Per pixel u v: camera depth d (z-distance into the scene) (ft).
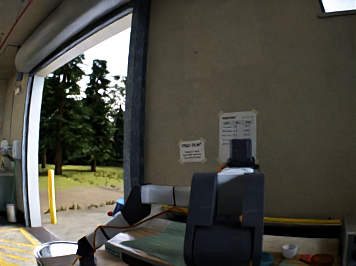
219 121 4.875
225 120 4.798
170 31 5.845
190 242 0.846
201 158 5.058
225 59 4.883
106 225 2.458
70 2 6.864
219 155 4.820
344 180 3.360
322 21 3.659
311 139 3.782
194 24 5.417
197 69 5.279
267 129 4.282
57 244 4.769
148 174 5.899
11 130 14.283
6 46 11.147
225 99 4.832
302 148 3.869
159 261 2.674
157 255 2.854
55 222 12.659
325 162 3.599
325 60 3.657
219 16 5.023
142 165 6.006
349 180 3.304
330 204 3.462
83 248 2.458
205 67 5.160
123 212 2.338
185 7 5.624
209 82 5.077
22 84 13.413
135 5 6.299
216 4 5.086
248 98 4.542
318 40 3.727
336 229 2.804
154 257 2.791
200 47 5.272
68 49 9.302
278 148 4.133
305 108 3.876
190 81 5.367
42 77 12.295
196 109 5.222
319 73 3.730
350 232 2.258
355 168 3.259
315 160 3.711
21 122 12.655
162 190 2.322
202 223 0.874
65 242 5.027
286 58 4.112
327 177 3.552
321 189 3.594
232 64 4.782
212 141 4.941
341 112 3.474
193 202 0.927
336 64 3.531
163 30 5.993
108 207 18.799
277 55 4.220
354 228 2.357
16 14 8.261
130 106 5.959
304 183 3.791
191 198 0.938
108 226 2.388
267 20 4.347
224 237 0.828
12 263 6.397
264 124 4.323
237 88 4.690
